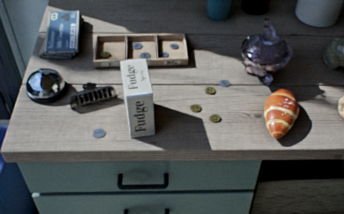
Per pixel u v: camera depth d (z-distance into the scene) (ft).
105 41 3.544
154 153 2.894
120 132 2.952
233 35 3.732
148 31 3.696
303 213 4.179
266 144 2.959
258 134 3.014
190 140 2.943
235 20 3.874
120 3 3.941
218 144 2.934
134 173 3.152
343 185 3.860
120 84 3.268
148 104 2.724
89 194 3.342
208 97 3.221
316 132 3.058
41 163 3.002
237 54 3.567
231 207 3.585
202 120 3.068
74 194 3.334
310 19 3.837
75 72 3.312
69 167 3.054
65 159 2.889
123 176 3.172
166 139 2.936
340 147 2.981
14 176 4.949
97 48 3.452
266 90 3.307
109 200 3.402
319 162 4.574
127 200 3.416
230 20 3.870
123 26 3.721
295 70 3.479
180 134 2.972
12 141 2.848
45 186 3.211
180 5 3.976
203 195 3.424
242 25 3.832
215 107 3.159
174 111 3.109
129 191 3.381
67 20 3.552
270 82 3.369
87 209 3.482
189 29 3.749
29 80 3.040
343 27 3.902
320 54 3.631
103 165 3.059
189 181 3.268
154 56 3.458
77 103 3.089
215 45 3.626
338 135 3.051
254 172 3.228
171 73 3.369
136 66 2.807
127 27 3.715
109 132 2.946
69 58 3.396
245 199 3.504
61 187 3.232
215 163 3.116
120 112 3.072
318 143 2.992
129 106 2.699
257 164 3.154
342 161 4.265
